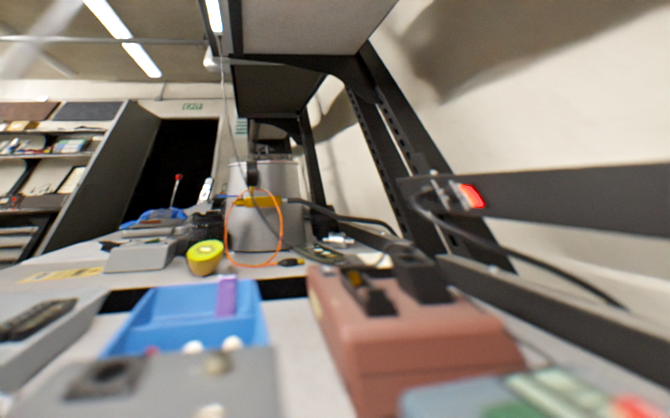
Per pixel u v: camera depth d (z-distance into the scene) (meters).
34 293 0.229
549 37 0.303
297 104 1.122
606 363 0.151
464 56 0.424
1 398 0.065
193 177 6.727
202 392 0.091
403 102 0.449
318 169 1.003
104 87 3.708
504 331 0.137
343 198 0.941
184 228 0.478
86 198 1.967
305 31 0.489
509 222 0.342
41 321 0.180
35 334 0.173
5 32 2.541
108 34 2.734
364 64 0.542
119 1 2.271
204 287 0.236
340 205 0.969
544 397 0.093
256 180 0.486
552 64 0.299
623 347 0.144
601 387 0.097
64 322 0.175
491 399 0.093
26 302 0.223
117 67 3.456
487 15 0.385
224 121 3.363
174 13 2.451
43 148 2.840
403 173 0.441
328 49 0.556
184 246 0.444
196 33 2.776
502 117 0.357
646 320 0.145
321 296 0.183
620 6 0.245
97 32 2.693
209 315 0.219
